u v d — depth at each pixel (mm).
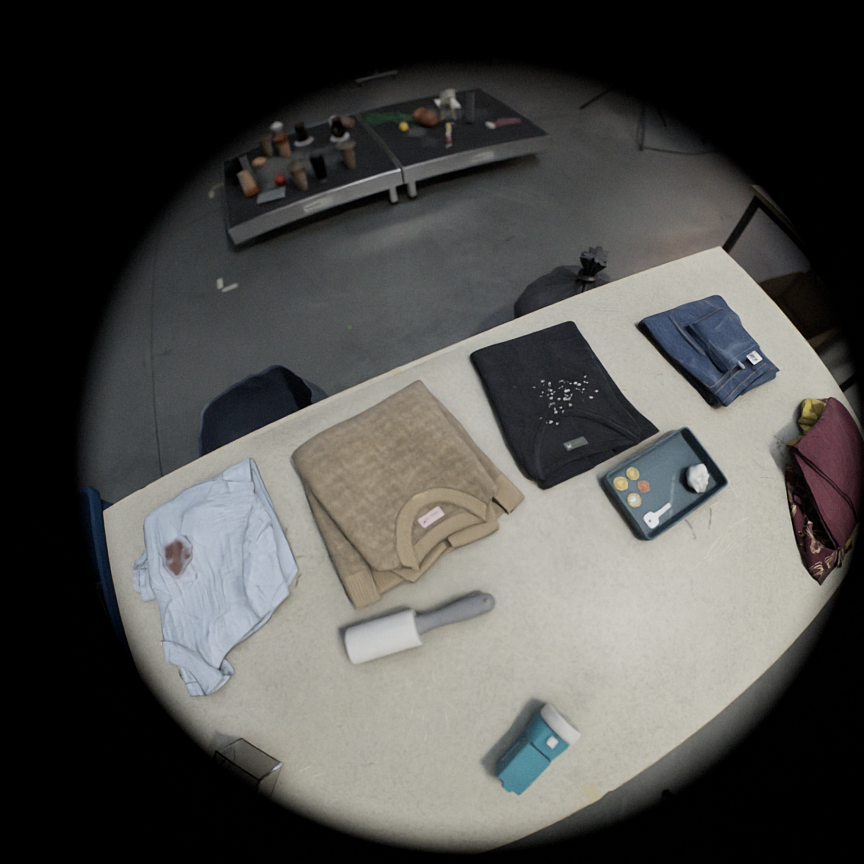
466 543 547
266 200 1679
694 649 500
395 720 468
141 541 551
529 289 1223
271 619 514
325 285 1727
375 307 1670
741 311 743
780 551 551
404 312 1659
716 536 562
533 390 641
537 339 685
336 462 546
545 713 438
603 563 549
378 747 454
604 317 724
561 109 2506
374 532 530
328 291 1711
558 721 421
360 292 1706
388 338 1604
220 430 1146
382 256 1799
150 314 1692
